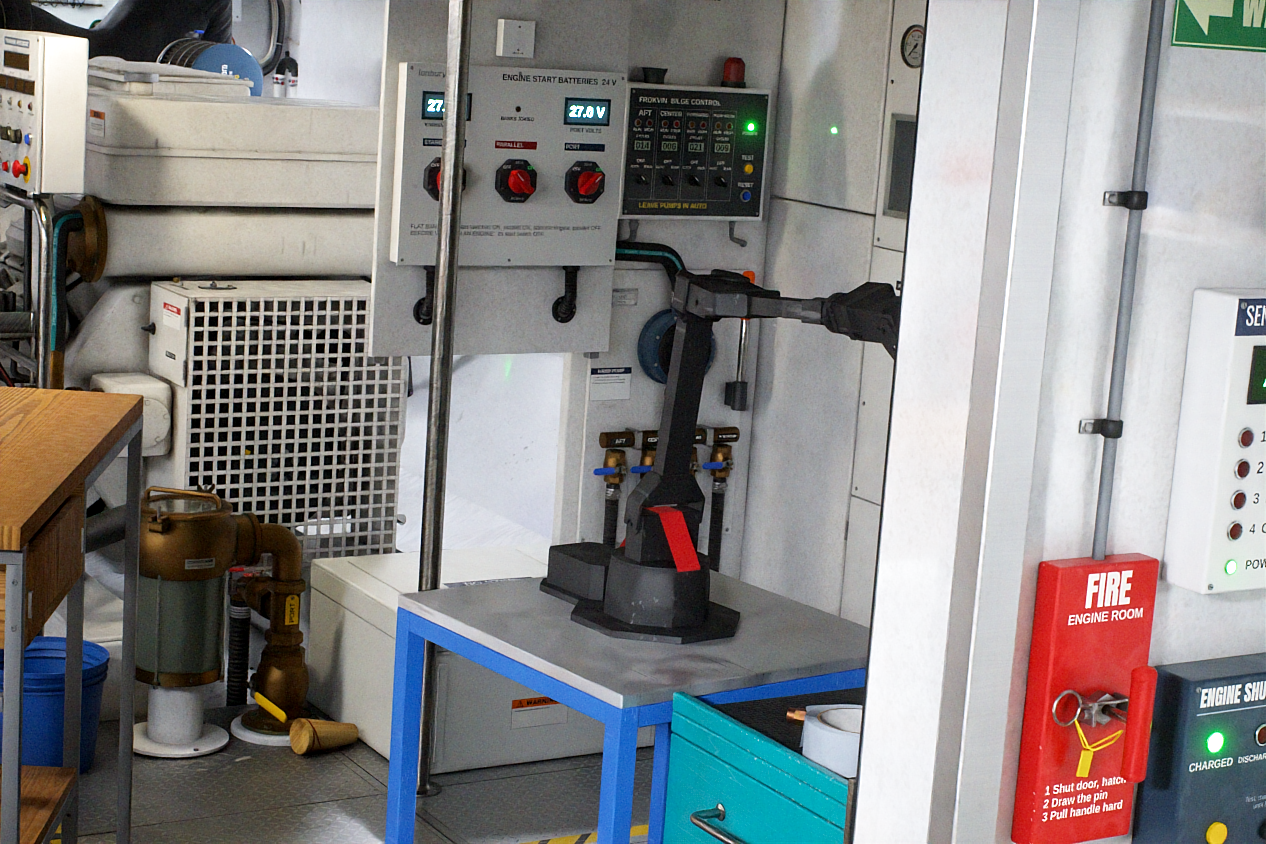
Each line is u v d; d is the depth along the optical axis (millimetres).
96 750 5164
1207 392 2023
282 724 5333
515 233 5345
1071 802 2035
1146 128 1947
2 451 3578
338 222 5885
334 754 5250
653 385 5936
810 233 5885
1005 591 1939
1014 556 1937
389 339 5282
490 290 5396
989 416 1902
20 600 3148
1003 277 1880
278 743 5280
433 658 4993
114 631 5398
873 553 5704
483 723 5203
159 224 5630
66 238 5519
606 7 5414
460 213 4830
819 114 5834
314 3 8967
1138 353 2015
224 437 5698
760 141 5893
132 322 5651
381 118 5172
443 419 4891
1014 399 1903
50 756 4937
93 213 5561
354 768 5166
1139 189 1956
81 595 3616
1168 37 1963
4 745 3184
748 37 5900
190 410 5479
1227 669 2102
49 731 4920
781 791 2346
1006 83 1869
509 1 5278
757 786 2383
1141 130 1948
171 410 5548
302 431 5689
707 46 5840
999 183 1881
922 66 1967
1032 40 1842
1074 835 2045
